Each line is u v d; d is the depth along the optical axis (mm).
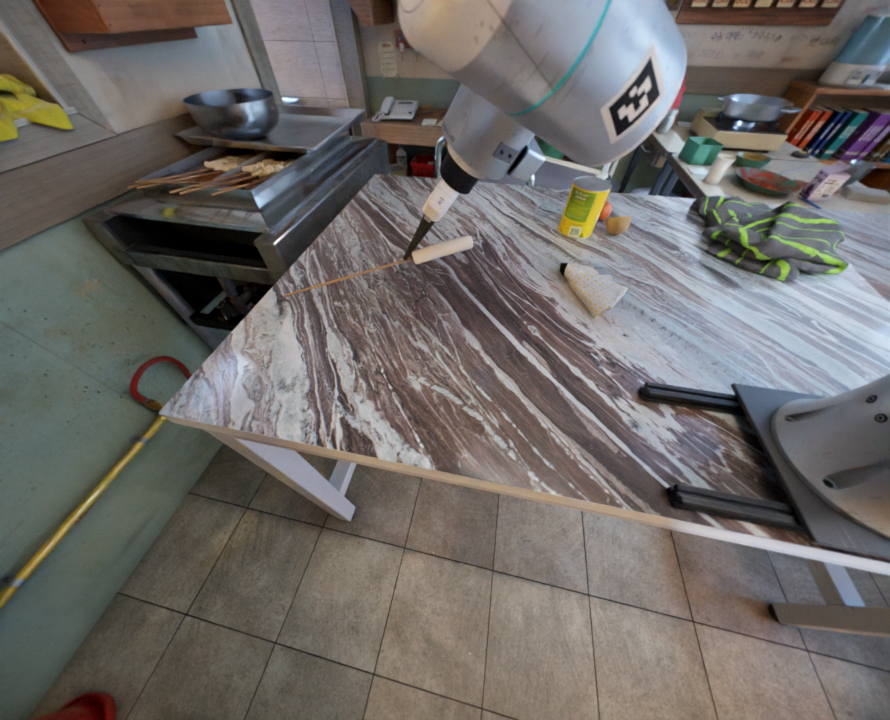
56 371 687
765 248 549
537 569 932
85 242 700
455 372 419
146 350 866
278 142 847
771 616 862
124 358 815
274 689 770
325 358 435
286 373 418
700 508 300
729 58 1444
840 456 279
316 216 723
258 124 806
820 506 284
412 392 398
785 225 578
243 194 651
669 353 442
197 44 866
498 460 339
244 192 647
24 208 595
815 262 569
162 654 811
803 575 923
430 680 780
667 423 369
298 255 681
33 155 594
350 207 752
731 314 497
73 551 774
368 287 543
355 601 882
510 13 151
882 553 260
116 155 720
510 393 397
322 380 410
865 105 1457
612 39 176
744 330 473
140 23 622
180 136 851
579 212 612
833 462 283
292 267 583
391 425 367
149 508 949
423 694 764
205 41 886
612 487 320
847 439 276
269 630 842
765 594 894
